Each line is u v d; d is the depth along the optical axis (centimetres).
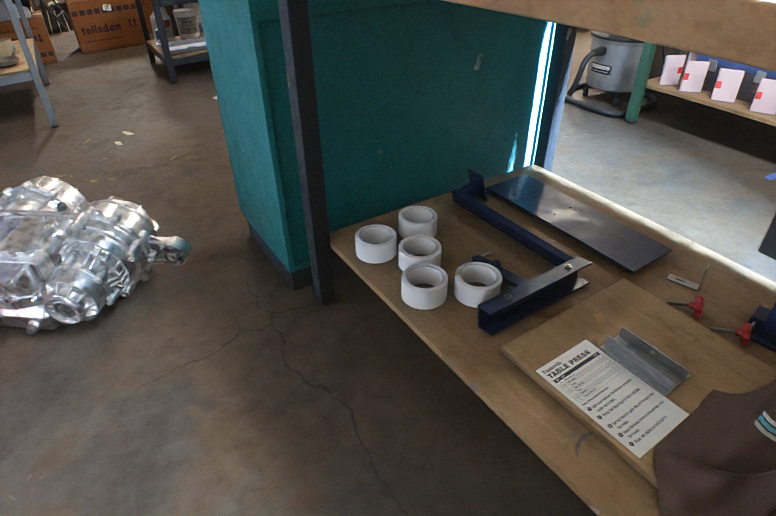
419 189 150.3
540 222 132.7
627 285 107.7
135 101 291.1
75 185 200.6
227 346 124.3
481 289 102.2
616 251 118.0
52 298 116.7
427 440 101.5
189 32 356.6
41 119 270.4
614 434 77.1
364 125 128.3
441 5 123.1
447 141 147.0
